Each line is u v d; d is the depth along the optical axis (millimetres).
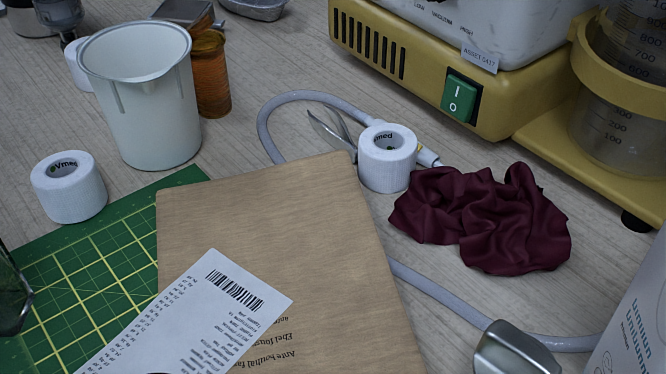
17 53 603
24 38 624
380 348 350
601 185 425
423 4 455
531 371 280
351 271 388
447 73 463
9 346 359
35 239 420
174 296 379
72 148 495
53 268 401
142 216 435
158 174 471
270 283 385
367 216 414
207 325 363
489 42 420
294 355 348
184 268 395
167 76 417
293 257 399
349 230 408
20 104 540
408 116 520
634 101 377
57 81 566
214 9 664
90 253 410
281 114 524
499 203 403
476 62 438
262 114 525
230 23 641
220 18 649
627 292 276
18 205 448
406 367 341
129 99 417
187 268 395
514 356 283
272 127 511
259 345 353
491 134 459
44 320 372
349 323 362
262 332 359
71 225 429
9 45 614
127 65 473
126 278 394
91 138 504
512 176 418
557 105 492
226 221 424
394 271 399
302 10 660
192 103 457
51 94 551
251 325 363
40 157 487
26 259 407
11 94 551
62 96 548
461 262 404
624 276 393
